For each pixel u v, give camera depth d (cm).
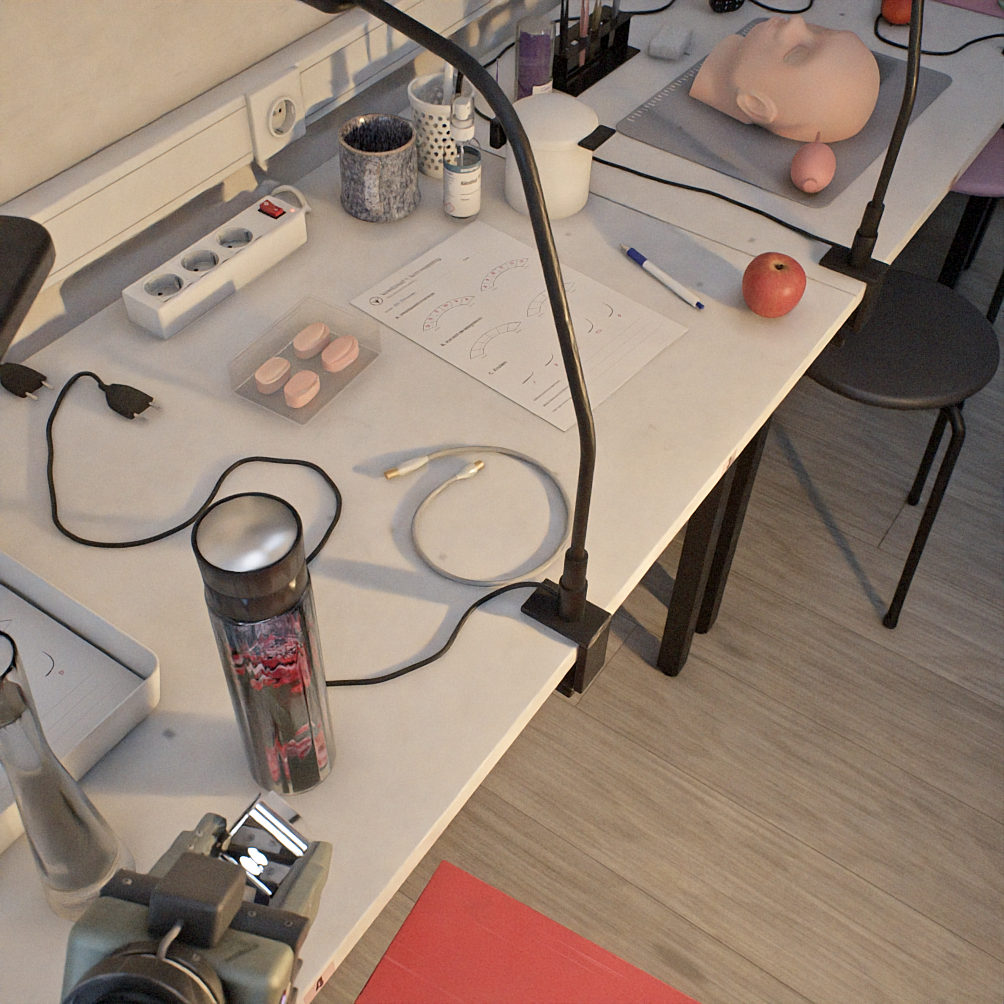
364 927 80.8
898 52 165.4
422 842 83.5
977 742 175.3
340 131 131.4
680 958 152.3
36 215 110.6
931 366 163.1
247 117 128.4
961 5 174.7
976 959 153.5
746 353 120.8
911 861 162.2
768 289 120.2
